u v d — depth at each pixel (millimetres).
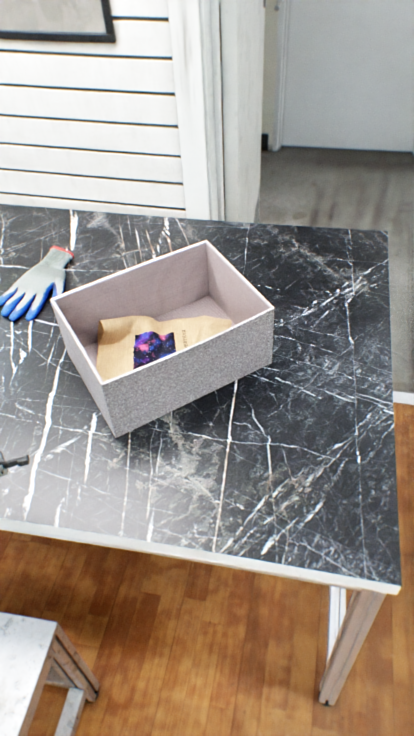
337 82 3050
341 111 3153
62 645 1181
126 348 1162
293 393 1074
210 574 1647
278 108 3156
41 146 1539
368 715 1401
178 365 976
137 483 957
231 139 1543
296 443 996
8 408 1083
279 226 1451
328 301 1247
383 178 3071
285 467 964
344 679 1232
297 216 2873
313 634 1527
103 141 1472
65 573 1672
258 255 1373
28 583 1658
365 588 853
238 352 1045
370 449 982
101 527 907
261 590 1610
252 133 1999
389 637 1515
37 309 1256
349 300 1246
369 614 948
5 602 1625
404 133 3167
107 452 1003
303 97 3142
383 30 2837
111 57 1326
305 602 1583
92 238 1454
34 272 1324
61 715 1310
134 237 1449
